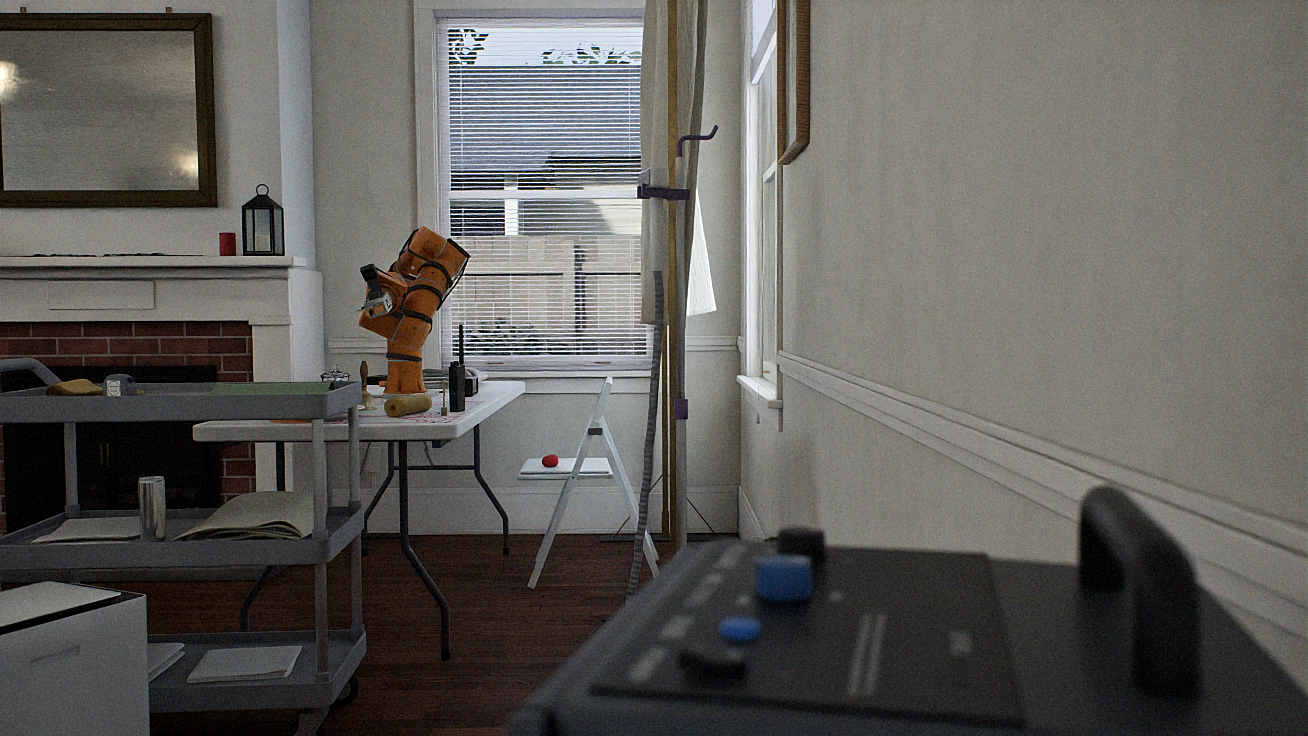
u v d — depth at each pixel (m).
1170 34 0.918
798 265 3.197
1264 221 0.779
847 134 2.399
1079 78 1.110
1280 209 0.760
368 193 5.204
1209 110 0.855
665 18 3.640
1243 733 0.354
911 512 1.831
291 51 4.888
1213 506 0.824
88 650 2.332
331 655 2.917
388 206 5.207
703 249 4.092
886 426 2.019
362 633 3.024
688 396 5.258
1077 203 1.116
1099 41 1.061
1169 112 0.920
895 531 1.951
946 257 1.606
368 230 5.213
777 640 0.446
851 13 2.346
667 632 0.457
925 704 0.374
